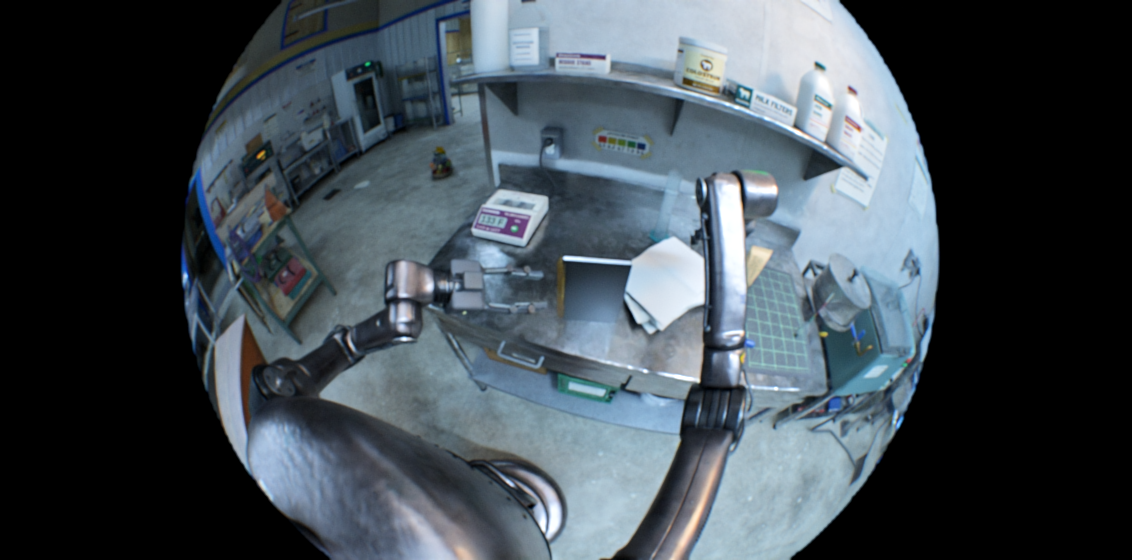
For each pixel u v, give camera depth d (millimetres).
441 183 3018
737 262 340
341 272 1970
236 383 369
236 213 684
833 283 582
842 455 639
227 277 1740
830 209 734
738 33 509
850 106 337
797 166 715
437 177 3073
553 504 798
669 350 630
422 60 3643
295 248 2216
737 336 329
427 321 1682
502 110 984
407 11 3084
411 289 406
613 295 616
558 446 1159
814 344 579
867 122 394
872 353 474
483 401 1325
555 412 1297
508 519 171
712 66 494
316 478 90
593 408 1117
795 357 561
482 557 94
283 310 1295
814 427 896
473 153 3633
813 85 390
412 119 4558
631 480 1005
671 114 806
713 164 868
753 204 340
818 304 647
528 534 175
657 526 160
